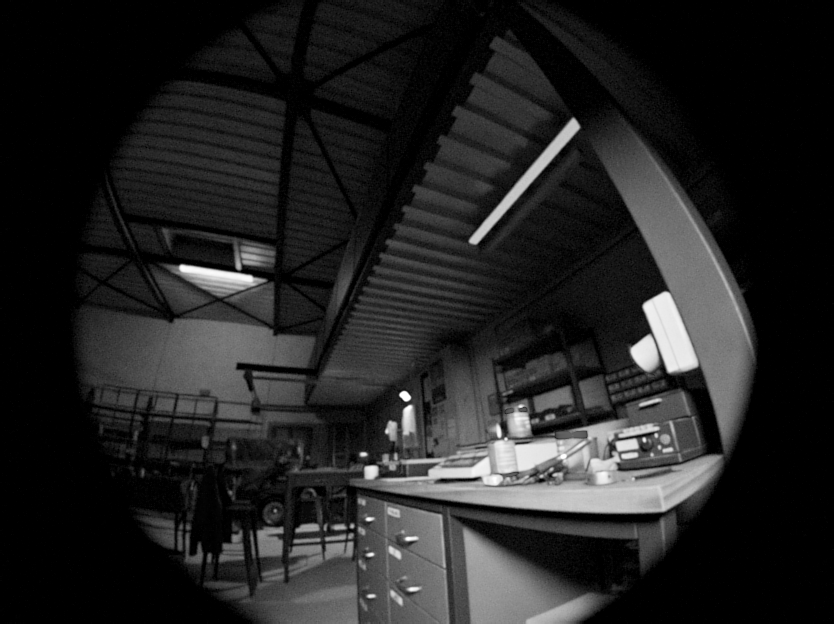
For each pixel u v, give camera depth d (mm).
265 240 5783
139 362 7339
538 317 3416
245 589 2009
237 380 8258
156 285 6850
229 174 4448
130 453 2206
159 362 7571
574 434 646
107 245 5396
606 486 377
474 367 4415
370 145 4224
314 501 3648
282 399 8542
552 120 1742
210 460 7139
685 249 491
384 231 2587
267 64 3054
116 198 4407
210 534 2055
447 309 3952
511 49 1381
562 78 817
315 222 5516
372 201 3126
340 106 3673
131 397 6910
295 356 9229
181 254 6032
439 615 676
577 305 2943
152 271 6371
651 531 306
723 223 1508
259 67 3152
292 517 3163
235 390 8125
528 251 3014
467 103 1689
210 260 6251
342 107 3687
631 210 601
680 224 502
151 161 3983
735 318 401
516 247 2949
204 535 2029
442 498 707
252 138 3973
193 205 4871
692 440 469
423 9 2766
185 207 4929
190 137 3772
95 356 6831
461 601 637
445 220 2499
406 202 2316
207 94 3320
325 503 3545
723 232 1459
